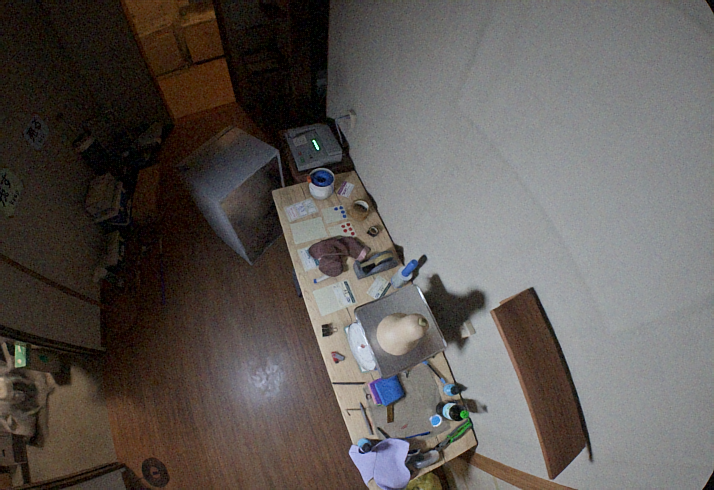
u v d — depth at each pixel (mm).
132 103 2378
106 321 1735
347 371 974
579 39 217
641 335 224
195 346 1706
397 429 856
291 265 2008
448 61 540
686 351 127
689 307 133
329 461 1355
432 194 830
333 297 1120
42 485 561
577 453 297
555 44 265
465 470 979
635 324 239
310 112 2658
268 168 1438
